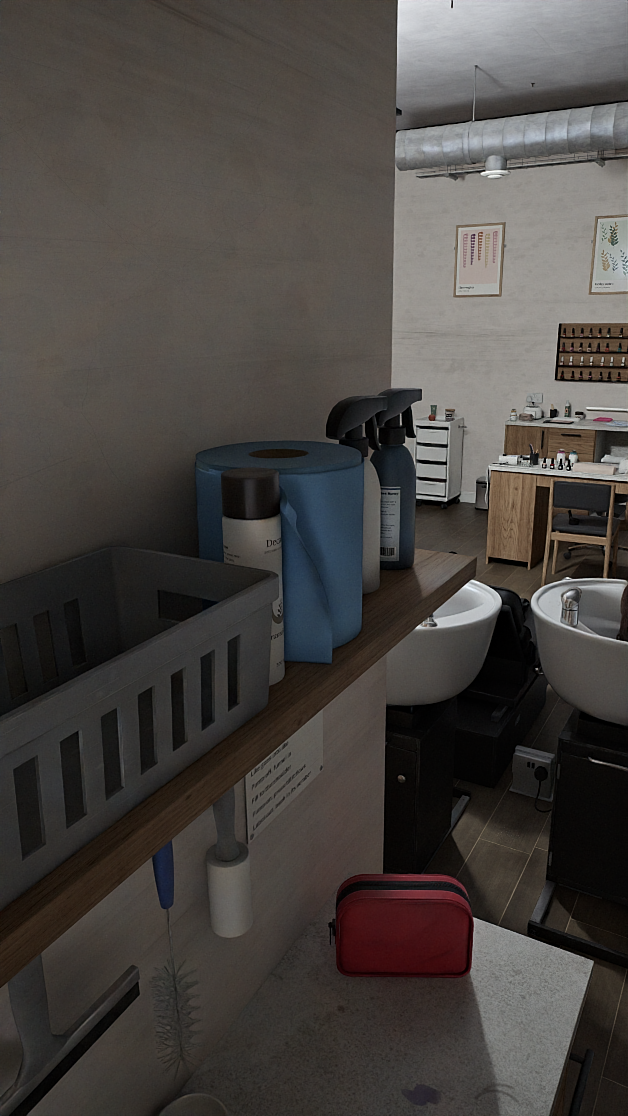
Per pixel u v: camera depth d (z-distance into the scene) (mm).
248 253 893
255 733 644
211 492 761
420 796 2566
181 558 703
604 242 6802
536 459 5828
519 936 1254
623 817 2456
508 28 3960
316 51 957
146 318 764
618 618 2683
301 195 971
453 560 1088
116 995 789
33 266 642
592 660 2303
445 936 1147
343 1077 1025
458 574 1041
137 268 744
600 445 7048
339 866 1363
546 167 6881
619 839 2482
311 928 1275
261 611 645
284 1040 1079
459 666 2435
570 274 7013
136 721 528
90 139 675
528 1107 984
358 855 1432
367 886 1166
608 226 6754
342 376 1128
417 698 2464
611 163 6630
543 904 2546
